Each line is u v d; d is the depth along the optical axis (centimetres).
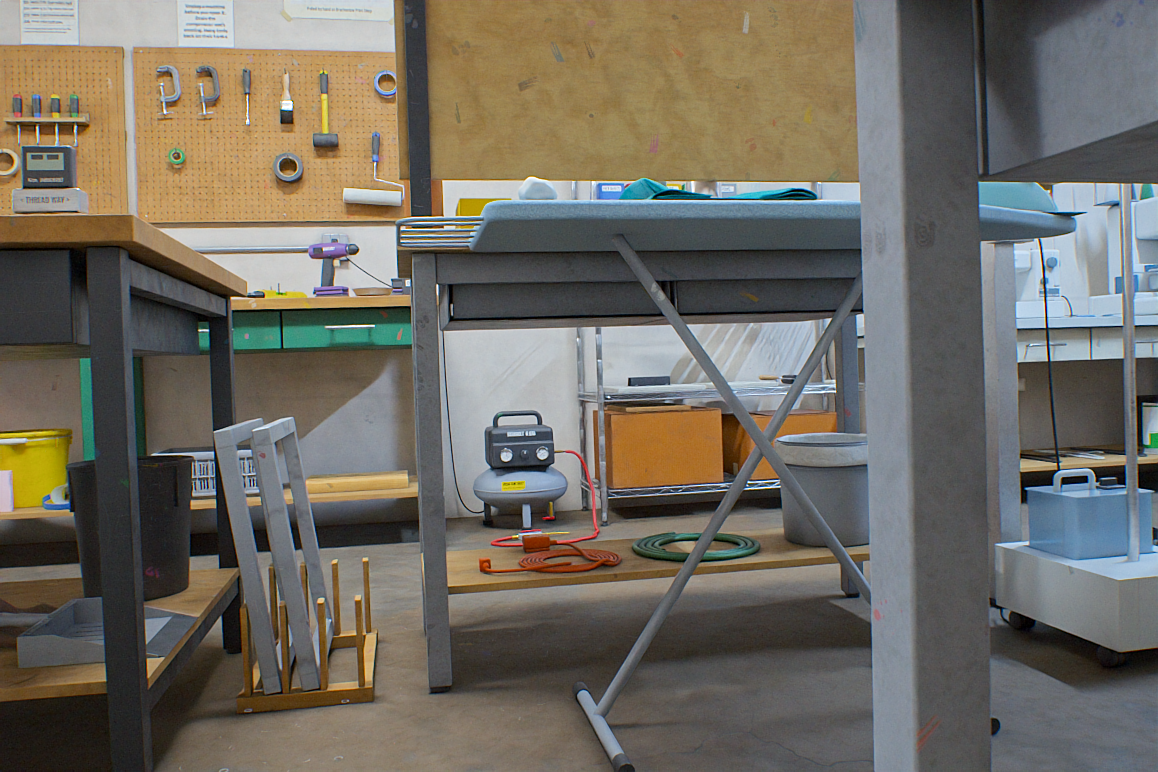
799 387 166.2
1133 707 159.5
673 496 414.9
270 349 321.7
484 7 178.0
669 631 217.4
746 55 188.3
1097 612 179.6
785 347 424.1
